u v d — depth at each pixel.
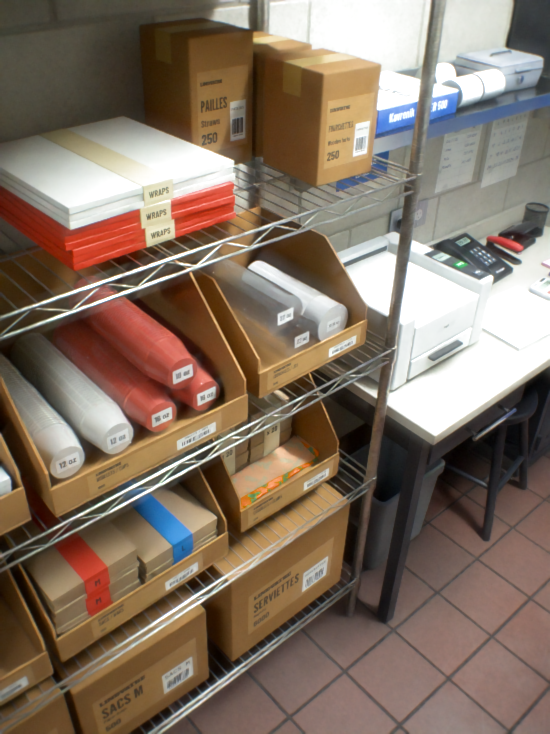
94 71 1.268
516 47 2.023
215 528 1.482
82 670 1.288
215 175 1.043
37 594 1.295
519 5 1.968
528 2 1.945
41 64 1.198
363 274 1.842
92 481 1.104
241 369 1.353
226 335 1.347
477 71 1.782
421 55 1.832
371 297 1.675
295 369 1.382
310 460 1.751
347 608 2.025
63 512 1.094
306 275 1.567
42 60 1.196
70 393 1.212
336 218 1.182
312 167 1.202
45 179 0.975
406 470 1.704
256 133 1.302
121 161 1.037
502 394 1.736
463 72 1.817
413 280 1.824
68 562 1.296
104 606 1.338
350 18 1.613
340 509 1.735
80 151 1.069
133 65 1.314
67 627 1.293
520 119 2.291
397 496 2.007
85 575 1.273
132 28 1.278
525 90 1.831
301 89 1.155
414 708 1.821
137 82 1.336
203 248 1.017
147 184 0.965
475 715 1.807
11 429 1.105
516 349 1.872
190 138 1.203
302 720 1.788
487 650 1.964
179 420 1.280
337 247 1.967
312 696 1.843
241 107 1.238
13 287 1.322
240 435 1.661
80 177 0.984
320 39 1.583
